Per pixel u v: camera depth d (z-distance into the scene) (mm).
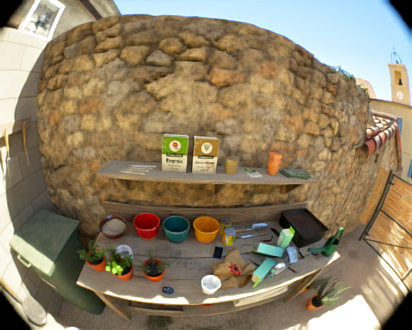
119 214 931
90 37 582
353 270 1037
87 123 762
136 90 780
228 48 762
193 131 888
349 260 1250
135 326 643
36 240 409
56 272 372
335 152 1131
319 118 989
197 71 780
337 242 697
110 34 609
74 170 846
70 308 478
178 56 749
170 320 802
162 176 735
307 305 810
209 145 789
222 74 803
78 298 463
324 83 893
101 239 740
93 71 675
